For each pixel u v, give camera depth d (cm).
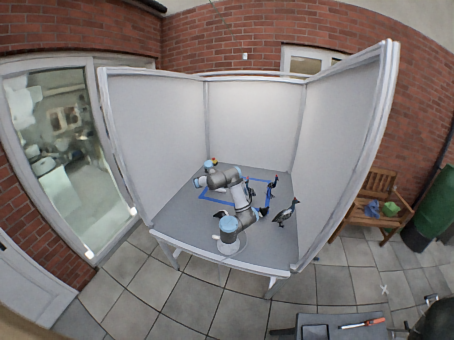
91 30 58.8
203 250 70.3
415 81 65.5
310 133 85.0
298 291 97.1
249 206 69.6
